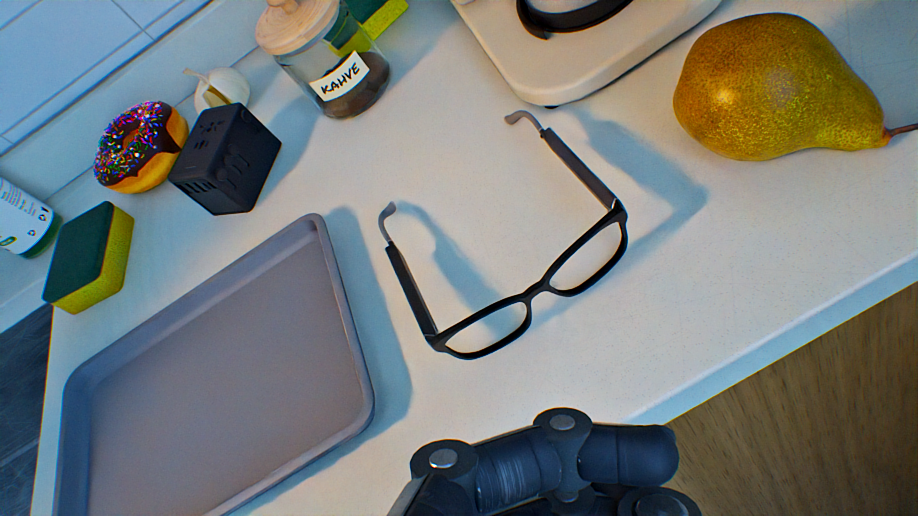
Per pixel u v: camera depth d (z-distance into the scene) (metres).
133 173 0.669
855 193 0.362
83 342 0.617
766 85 0.344
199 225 0.630
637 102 0.464
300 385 0.467
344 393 0.446
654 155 0.435
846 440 0.624
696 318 0.367
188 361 0.533
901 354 0.524
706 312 0.366
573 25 0.494
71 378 0.566
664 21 0.461
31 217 0.718
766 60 0.343
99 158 0.694
